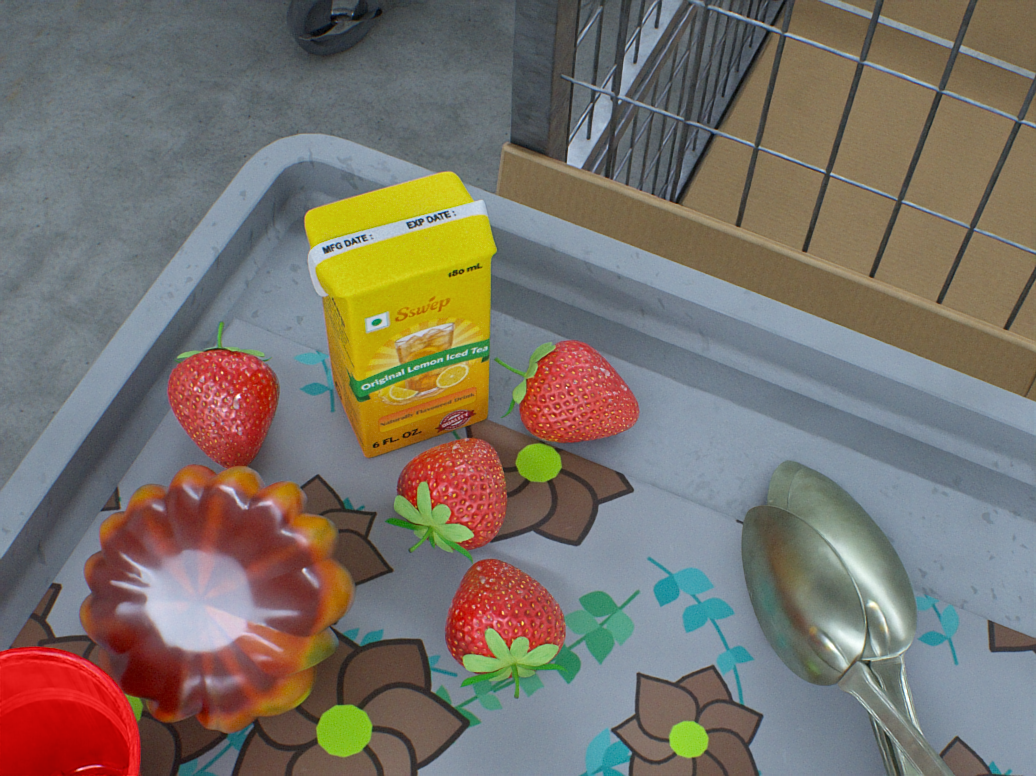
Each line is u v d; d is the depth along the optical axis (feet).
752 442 1.874
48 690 1.397
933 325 3.152
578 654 1.689
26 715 1.415
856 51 5.327
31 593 1.659
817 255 4.783
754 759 1.643
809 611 1.631
